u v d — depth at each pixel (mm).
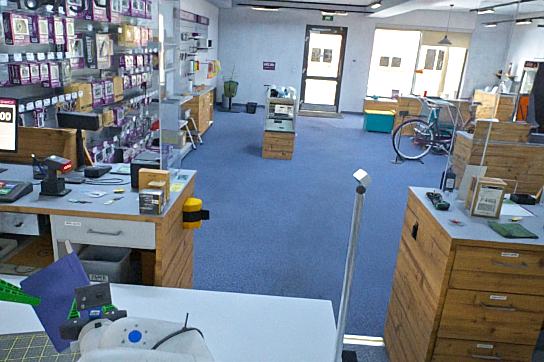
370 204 5015
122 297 1652
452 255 1792
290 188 5390
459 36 11076
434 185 5894
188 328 612
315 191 5339
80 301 839
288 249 3790
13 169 2252
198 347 565
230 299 1683
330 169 6336
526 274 1792
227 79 11677
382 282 3351
